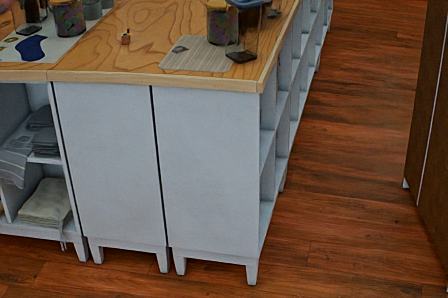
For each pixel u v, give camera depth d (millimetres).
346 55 4600
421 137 2993
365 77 4336
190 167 2478
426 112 2882
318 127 3837
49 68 2293
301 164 3551
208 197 2562
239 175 2458
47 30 2581
